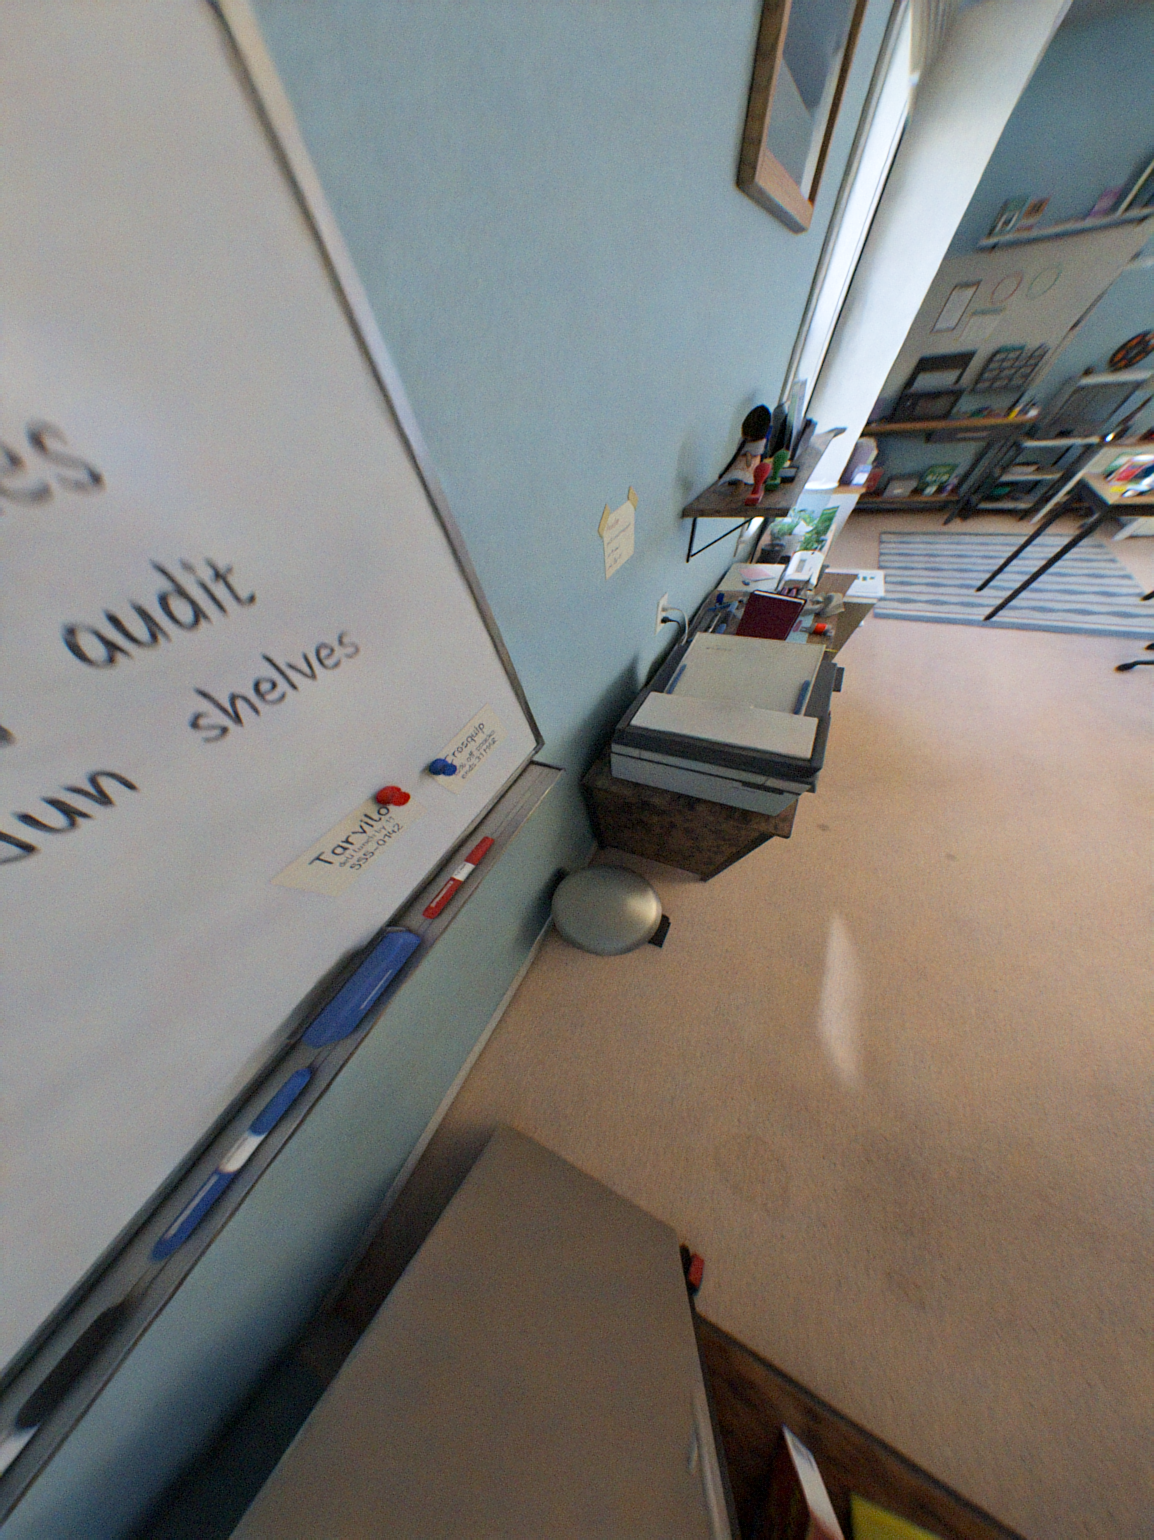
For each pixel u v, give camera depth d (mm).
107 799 162
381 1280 793
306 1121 426
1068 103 1977
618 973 1145
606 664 712
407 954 363
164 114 113
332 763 255
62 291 110
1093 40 1844
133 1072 219
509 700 427
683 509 751
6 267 102
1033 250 2342
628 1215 760
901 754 1613
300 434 171
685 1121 911
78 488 125
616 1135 907
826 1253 761
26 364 110
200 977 233
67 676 140
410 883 397
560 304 286
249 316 144
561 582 449
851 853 1333
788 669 678
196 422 143
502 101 200
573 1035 1050
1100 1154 814
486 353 249
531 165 226
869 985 1062
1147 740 1538
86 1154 214
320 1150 482
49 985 170
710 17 304
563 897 920
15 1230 198
